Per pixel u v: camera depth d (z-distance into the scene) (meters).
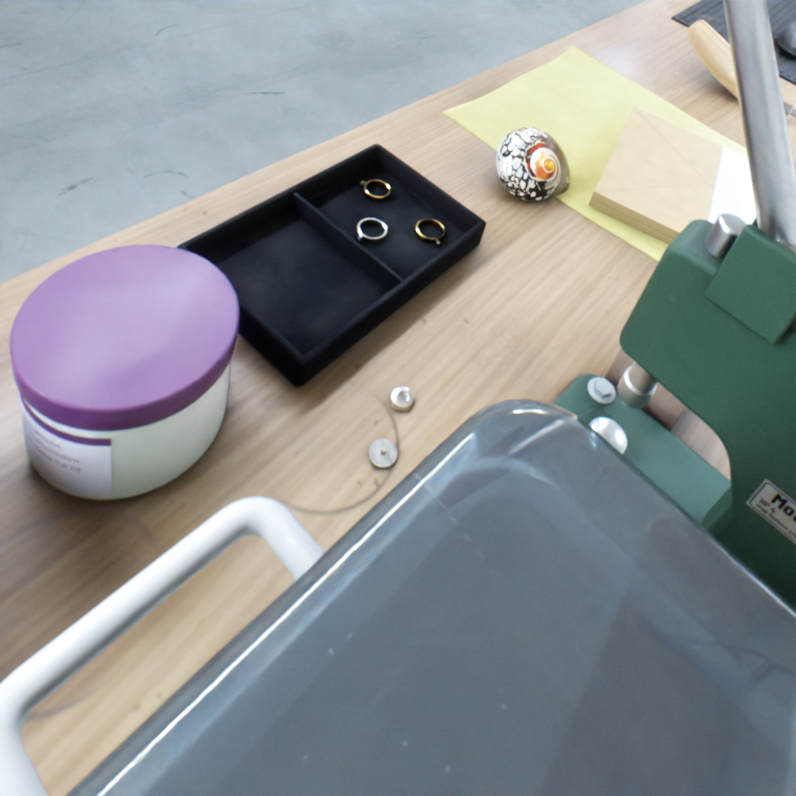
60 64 1.924
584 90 0.751
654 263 0.559
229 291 0.343
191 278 0.343
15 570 0.293
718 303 0.292
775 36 1.029
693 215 0.595
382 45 2.475
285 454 0.361
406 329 0.443
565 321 0.485
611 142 0.684
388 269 0.452
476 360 0.439
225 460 0.350
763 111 0.273
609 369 0.443
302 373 0.385
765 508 0.315
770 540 0.319
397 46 2.498
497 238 0.532
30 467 0.324
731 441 0.316
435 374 0.423
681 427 0.442
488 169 0.597
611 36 0.882
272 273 0.443
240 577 0.313
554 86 0.740
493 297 0.484
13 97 1.775
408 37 2.571
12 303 0.385
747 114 0.277
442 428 0.396
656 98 0.781
